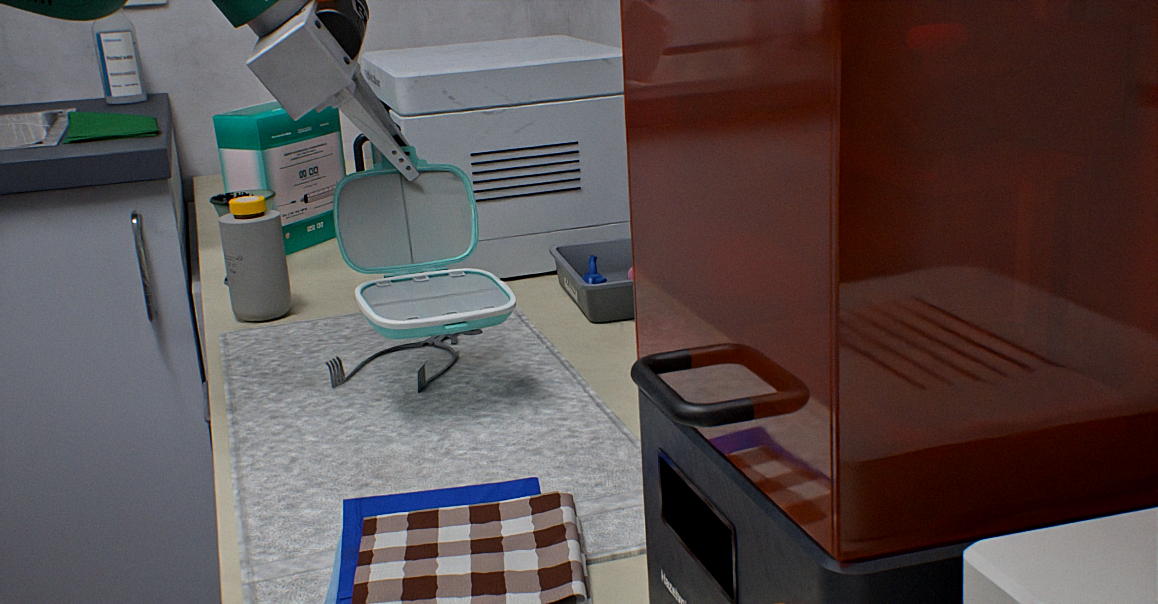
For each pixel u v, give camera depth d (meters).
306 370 1.155
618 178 1.410
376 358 1.174
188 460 1.698
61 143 1.636
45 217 1.569
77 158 1.538
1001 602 0.418
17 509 1.656
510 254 1.400
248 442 0.999
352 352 1.195
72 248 1.587
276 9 0.950
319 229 1.634
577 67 1.364
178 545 1.726
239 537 0.843
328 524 0.851
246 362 1.188
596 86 1.375
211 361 1.210
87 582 1.706
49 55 2.058
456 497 0.845
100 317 1.618
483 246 1.389
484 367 1.130
